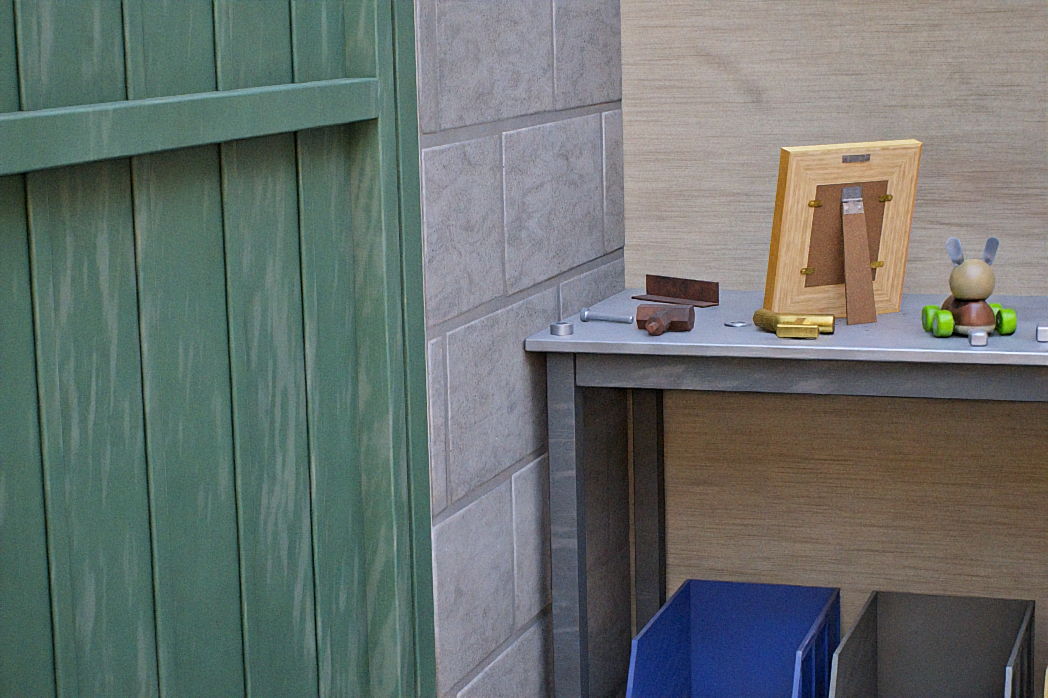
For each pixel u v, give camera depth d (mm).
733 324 2541
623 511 2936
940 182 2759
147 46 1702
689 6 2827
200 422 1806
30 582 1557
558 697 2575
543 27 2547
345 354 2097
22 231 1534
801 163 2485
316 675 2050
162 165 1731
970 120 2734
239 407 1863
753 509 2908
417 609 2208
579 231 2705
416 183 2173
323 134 2033
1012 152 2724
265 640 1940
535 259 2537
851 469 2856
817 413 2859
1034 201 2725
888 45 2753
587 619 2582
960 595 2836
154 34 1713
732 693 2894
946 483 2818
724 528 2926
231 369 1854
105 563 1660
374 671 2174
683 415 2919
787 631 2857
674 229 2882
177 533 1772
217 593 1845
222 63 1815
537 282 2547
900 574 2857
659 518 2895
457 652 2316
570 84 2651
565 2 2623
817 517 2881
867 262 2542
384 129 2088
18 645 1544
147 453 1715
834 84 2783
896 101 2761
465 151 2302
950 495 2819
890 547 2856
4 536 1522
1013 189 2731
